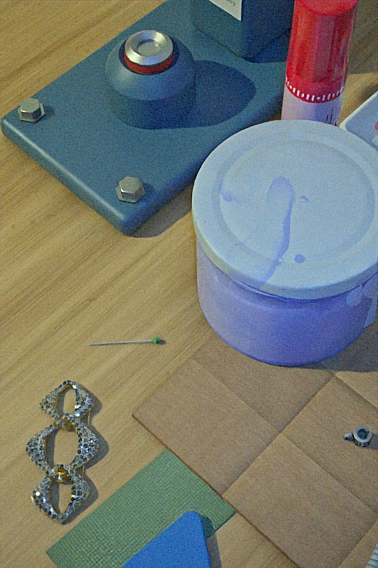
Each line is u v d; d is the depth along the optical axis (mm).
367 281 411
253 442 436
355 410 444
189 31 570
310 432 438
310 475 427
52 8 607
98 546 415
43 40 591
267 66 553
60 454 439
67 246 504
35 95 543
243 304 420
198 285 465
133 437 443
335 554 407
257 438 437
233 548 414
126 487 429
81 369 463
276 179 423
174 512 422
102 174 510
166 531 413
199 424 441
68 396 455
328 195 417
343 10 402
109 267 496
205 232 408
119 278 492
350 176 422
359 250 399
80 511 424
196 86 545
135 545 415
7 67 578
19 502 427
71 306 483
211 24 549
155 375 461
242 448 434
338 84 439
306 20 408
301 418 442
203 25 556
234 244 403
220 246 403
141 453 439
